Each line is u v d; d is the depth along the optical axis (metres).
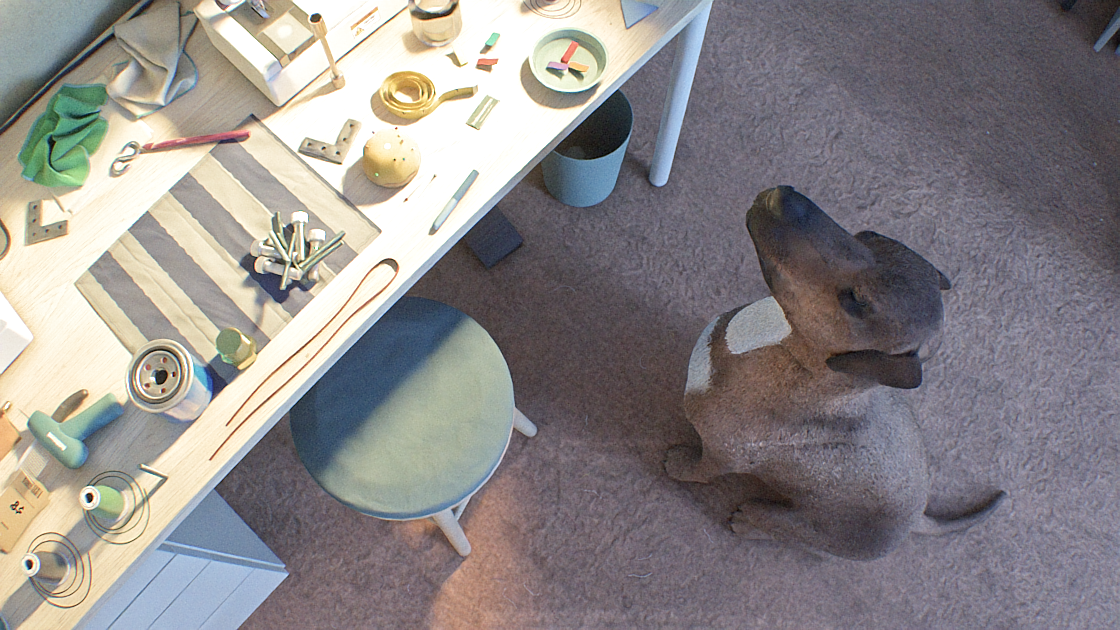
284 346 0.972
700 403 1.248
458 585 1.609
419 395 1.244
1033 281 1.838
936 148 1.938
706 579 1.623
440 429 1.230
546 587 1.612
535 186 1.876
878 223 1.871
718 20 2.032
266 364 0.964
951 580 1.627
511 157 1.054
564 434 1.707
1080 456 1.712
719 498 1.674
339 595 1.595
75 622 0.862
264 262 0.980
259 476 1.662
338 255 1.007
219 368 0.960
